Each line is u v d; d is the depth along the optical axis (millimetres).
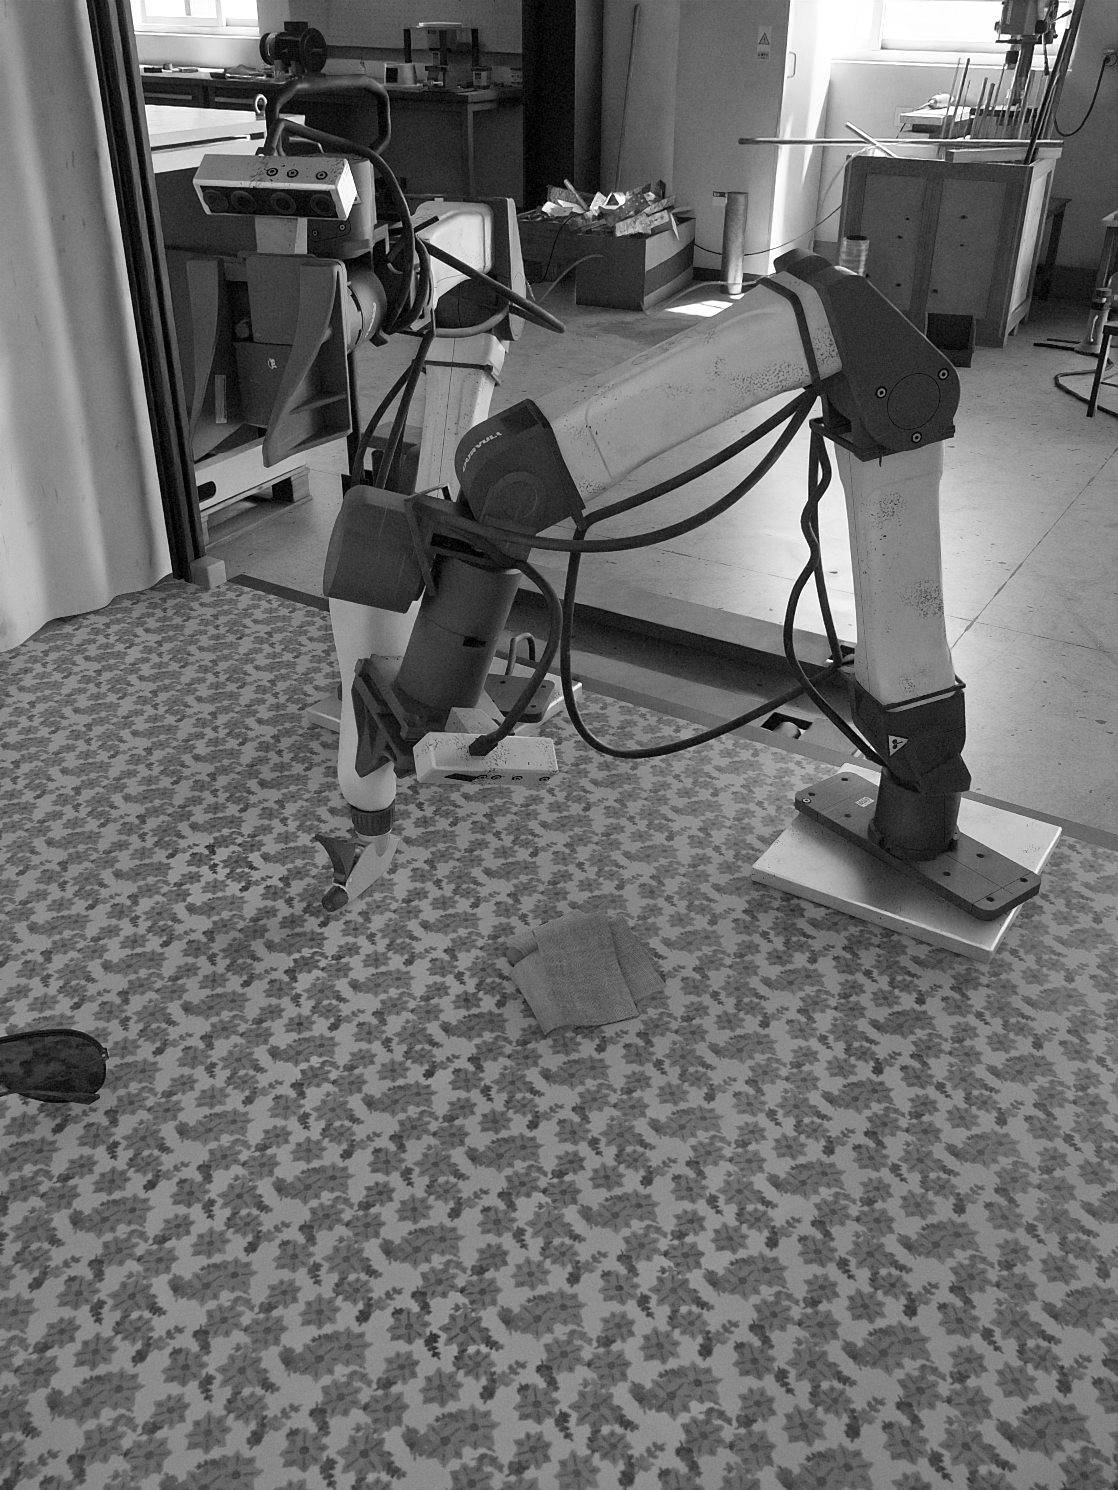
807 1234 751
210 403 786
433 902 1016
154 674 1340
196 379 780
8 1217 757
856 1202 771
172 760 1195
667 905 1015
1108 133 6413
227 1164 792
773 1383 672
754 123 6656
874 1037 890
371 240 869
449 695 877
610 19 7451
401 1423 652
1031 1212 766
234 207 789
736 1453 640
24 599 1396
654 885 1037
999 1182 784
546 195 7949
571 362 5662
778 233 6923
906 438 832
